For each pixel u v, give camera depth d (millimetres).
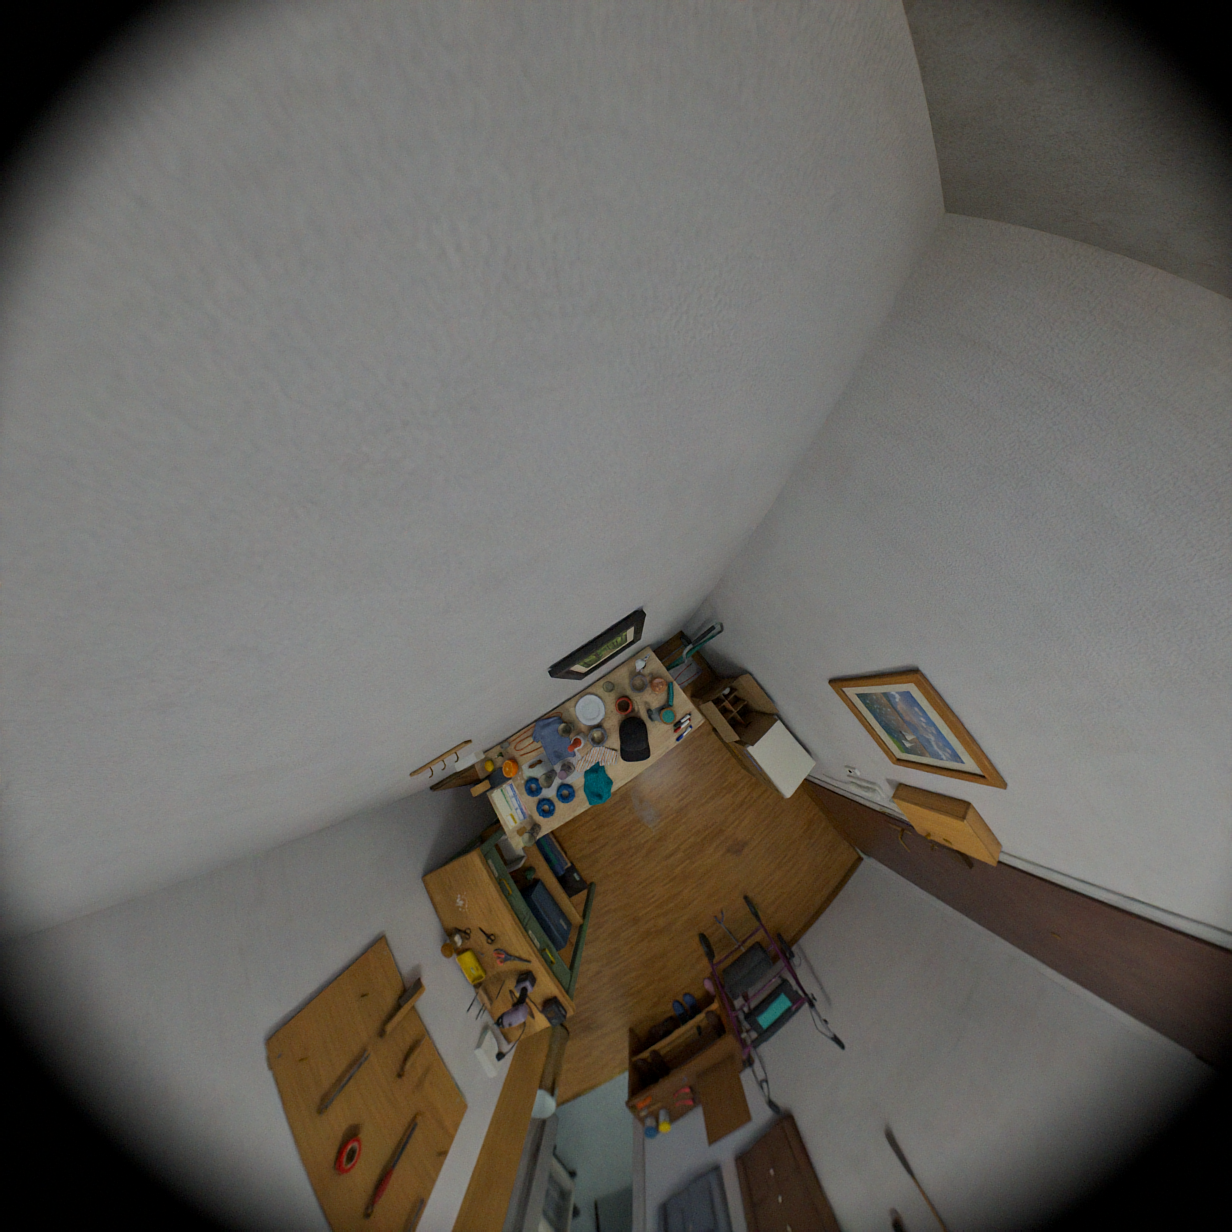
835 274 121
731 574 1078
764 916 998
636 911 1081
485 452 125
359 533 102
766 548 802
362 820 610
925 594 381
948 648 363
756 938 913
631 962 869
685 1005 674
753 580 960
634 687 1287
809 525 599
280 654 99
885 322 210
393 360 62
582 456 174
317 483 71
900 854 676
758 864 1218
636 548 358
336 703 169
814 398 302
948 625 351
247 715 94
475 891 642
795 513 620
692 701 1917
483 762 1053
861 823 921
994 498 207
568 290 78
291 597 89
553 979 465
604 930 1001
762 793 1504
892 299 175
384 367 61
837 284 131
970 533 260
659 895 1144
